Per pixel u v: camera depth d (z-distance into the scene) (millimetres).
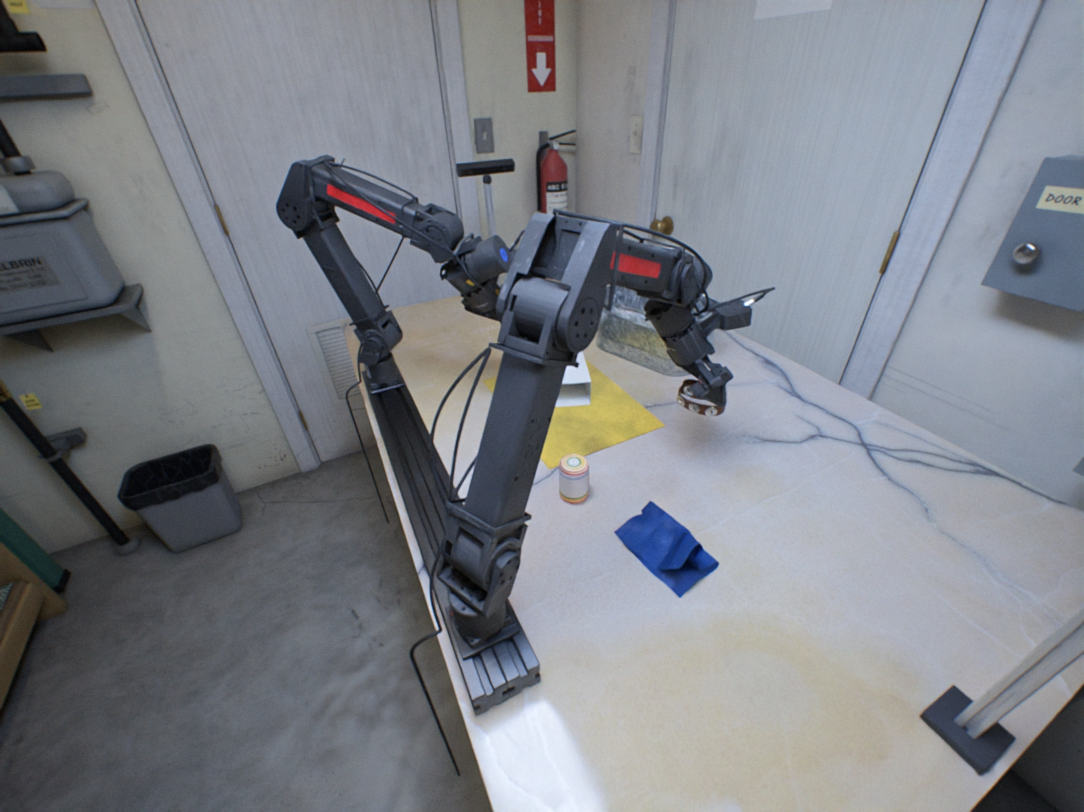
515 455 439
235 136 1358
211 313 1551
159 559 1636
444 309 1417
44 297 1166
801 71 1034
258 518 1786
